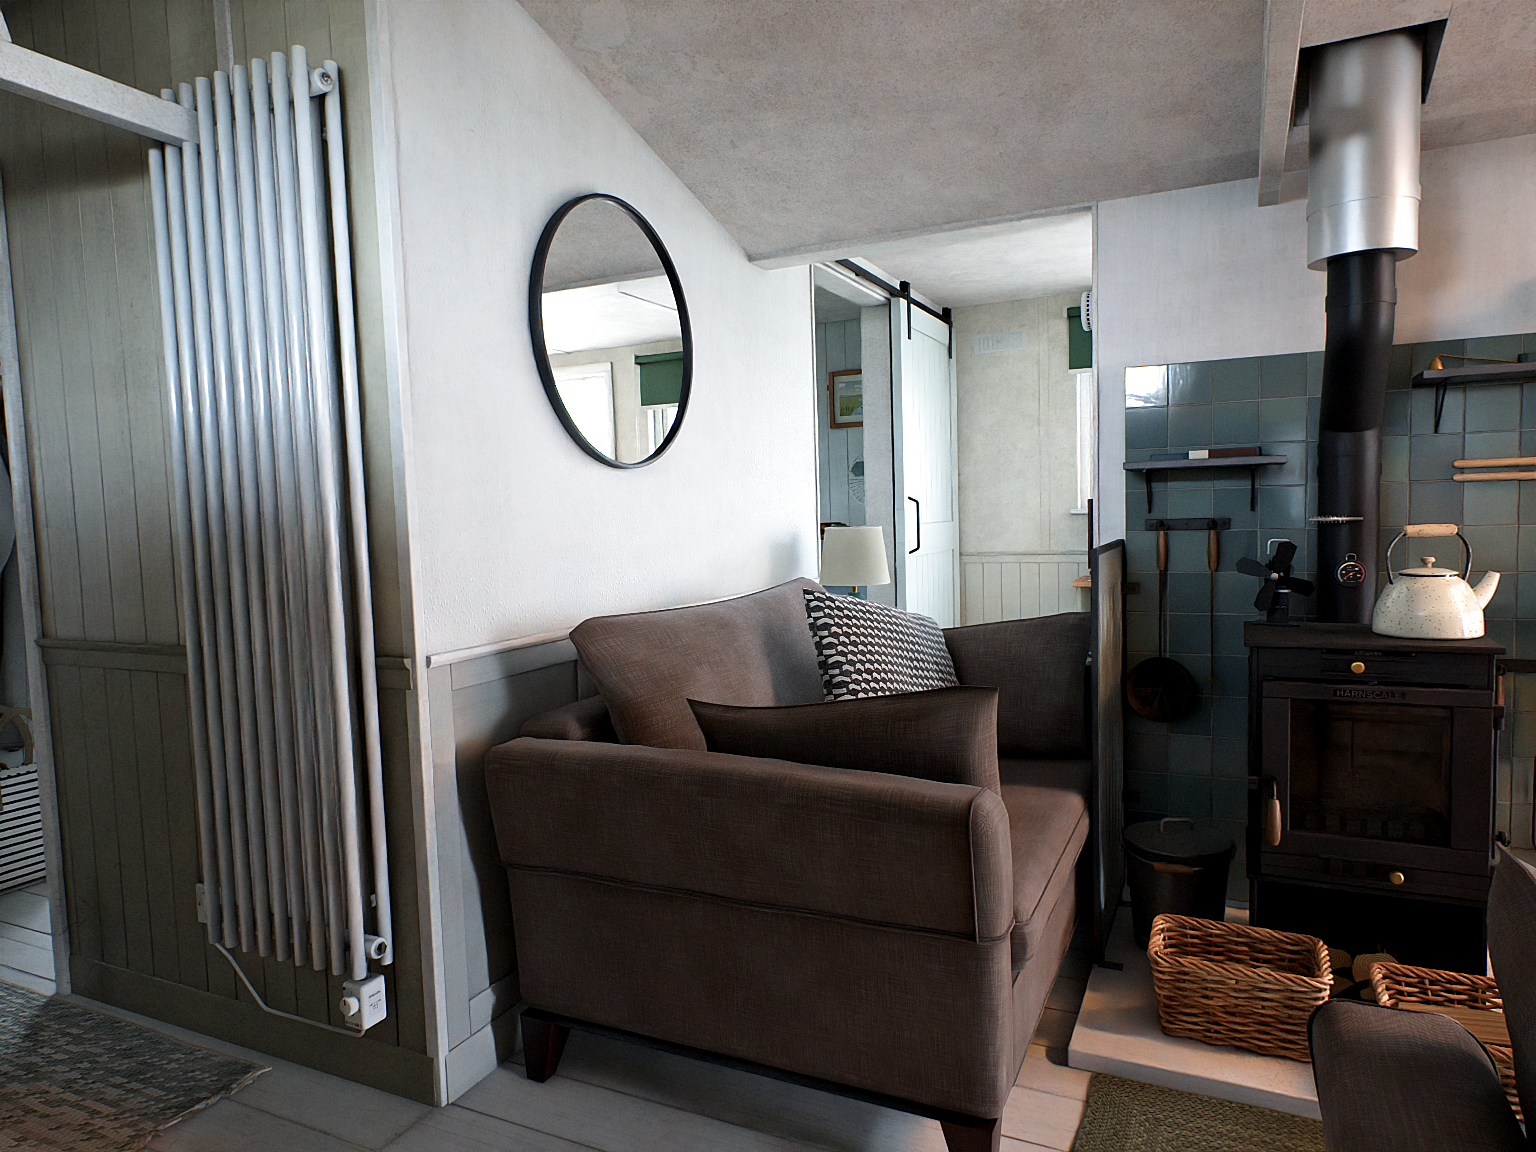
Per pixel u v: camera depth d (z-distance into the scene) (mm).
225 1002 2091
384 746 1828
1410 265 2266
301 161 1656
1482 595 1961
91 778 2243
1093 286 2556
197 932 2119
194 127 1785
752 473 3010
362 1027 1788
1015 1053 1627
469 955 1910
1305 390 2348
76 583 2212
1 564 3086
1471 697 1819
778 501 3180
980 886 1445
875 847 1504
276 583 1776
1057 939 1998
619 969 1801
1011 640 2528
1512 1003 678
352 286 1773
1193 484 2471
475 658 1912
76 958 2323
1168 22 1928
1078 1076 1877
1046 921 1697
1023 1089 1841
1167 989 1921
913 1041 1559
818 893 1572
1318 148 2028
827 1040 1628
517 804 1807
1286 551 2151
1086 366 4644
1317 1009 860
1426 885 1874
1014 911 1593
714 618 2143
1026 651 2503
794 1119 1771
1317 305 2352
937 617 4635
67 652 2234
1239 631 2453
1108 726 2317
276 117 1672
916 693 1601
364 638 1774
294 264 1692
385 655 1812
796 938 1623
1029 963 1737
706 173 2574
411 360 1772
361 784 1825
